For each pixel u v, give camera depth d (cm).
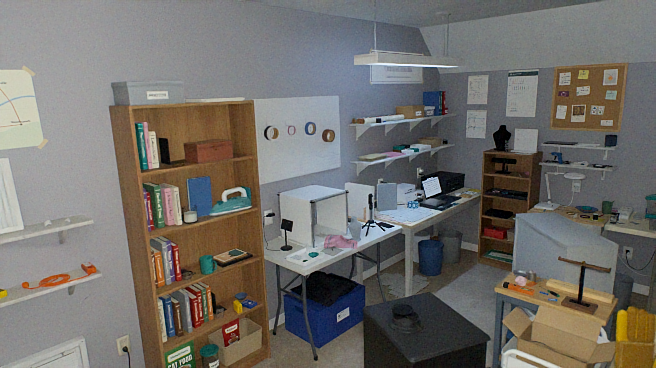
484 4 310.1
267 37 290.4
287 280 334.4
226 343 285.7
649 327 134.5
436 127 472.2
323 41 329.2
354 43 355.5
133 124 205.1
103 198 226.6
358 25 356.3
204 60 258.7
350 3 291.4
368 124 350.9
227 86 272.7
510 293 220.8
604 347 169.1
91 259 226.2
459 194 423.7
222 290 287.1
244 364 278.5
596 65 357.3
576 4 321.7
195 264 265.8
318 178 345.0
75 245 219.6
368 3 293.3
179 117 248.9
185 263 264.1
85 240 222.8
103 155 223.8
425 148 419.1
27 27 193.2
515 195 410.6
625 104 349.1
